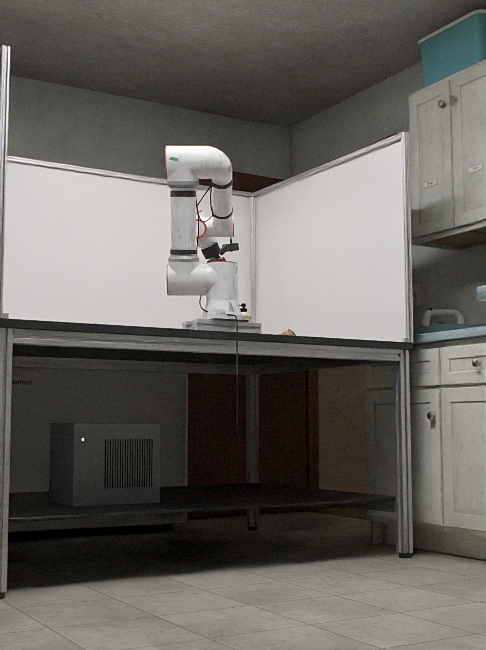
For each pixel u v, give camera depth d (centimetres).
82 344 299.2
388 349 366.7
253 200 481.8
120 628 238.0
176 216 329.5
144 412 453.9
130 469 341.5
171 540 419.5
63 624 242.7
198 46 464.9
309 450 561.7
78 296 427.8
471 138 403.0
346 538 425.8
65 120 515.9
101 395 443.4
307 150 573.5
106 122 528.5
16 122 501.4
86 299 429.8
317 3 417.4
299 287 443.5
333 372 592.4
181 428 463.3
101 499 334.5
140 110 540.3
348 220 413.3
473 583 304.2
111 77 506.2
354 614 255.1
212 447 522.4
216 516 529.3
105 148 526.7
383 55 476.4
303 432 557.1
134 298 442.7
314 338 347.0
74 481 329.8
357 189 408.9
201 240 373.0
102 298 434.0
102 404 443.3
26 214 418.4
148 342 312.9
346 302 411.2
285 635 229.9
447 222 413.2
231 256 473.8
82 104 522.1
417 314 475.7
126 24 439.0
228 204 347.7
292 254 450.2
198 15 429.5
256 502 345.5
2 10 423.6
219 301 329.6
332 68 493.9
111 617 251.6
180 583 305.6
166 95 534.2
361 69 495.3
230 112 563.5
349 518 516.6
